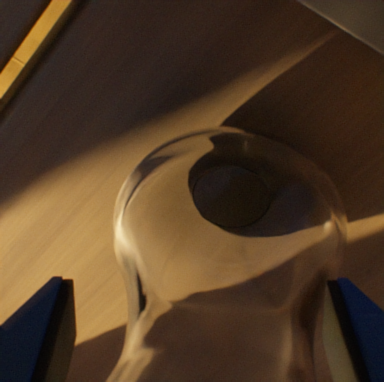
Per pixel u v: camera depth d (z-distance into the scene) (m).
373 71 0.180
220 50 0.180
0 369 0.114
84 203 0.212
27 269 0.229
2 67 0.190
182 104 0.190
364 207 0.204
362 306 0.133
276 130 0.192
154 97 0.189
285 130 0.192
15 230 0.220
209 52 0.180
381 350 0.120
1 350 0.119
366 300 0.136
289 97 0.186
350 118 0.188
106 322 0.241
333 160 0.196
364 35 0.119
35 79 0.190
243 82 0.184
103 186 0.207
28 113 0.195
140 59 0.183
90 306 0.237
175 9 0.174
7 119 0.198
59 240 0.221
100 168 0.204
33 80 0.191
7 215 0.217
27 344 0.121
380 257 0.214
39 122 0.197
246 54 0.180
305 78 0.182
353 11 0.117
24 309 0.132
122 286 0.230
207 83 0.185
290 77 0.182
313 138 0.192
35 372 0.118
